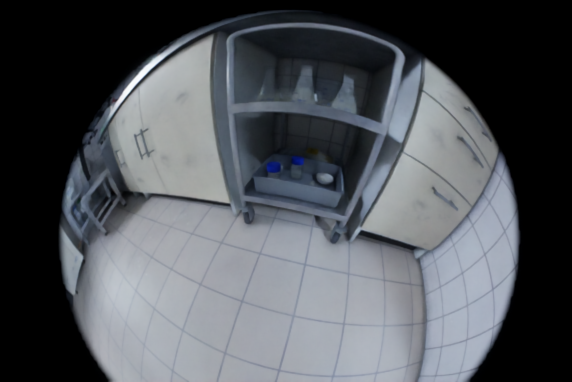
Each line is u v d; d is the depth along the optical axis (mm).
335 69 367
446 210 318
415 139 215
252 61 241
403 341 368
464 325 155
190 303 431
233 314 435
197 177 507
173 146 379
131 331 264
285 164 657
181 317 391
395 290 513
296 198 532
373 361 338
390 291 511
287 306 471
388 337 391
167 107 226
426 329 374
